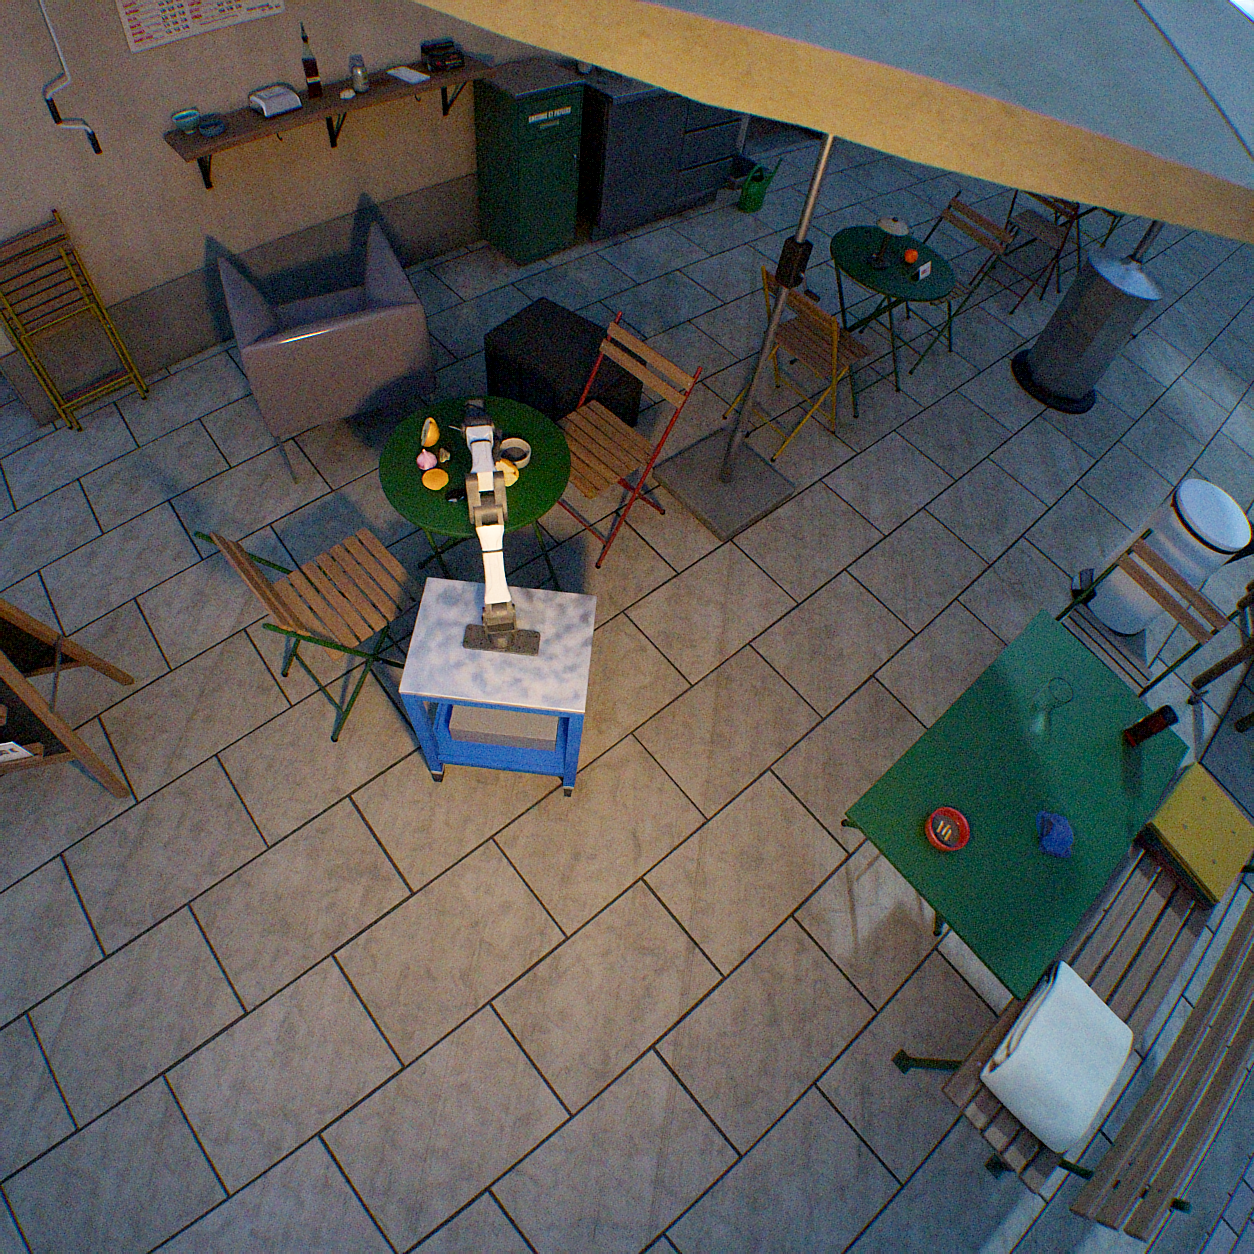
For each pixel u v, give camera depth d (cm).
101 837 219.0
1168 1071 150.9
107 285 286.3
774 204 455.8
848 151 516.8
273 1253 165.8
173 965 202.0
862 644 279.0
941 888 161.4
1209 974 218.3
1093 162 82.0
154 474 298.2
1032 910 159.6
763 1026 206.5
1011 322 409.3
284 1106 185.8
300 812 229.7
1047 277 446.4
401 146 330.3
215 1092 185.5
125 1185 169.6
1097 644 232.1
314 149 303.7
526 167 342.0
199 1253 163.4
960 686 272.3
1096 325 327.2
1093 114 79.2
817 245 432.0
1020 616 292.4
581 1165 184.5
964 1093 160.1
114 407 318.3
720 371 357.2
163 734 239.0
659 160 384.0
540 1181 181.7
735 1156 187.8
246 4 236.8
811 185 195.5
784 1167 186.6
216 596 268.9
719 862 231.6
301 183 312.3
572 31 93.8
